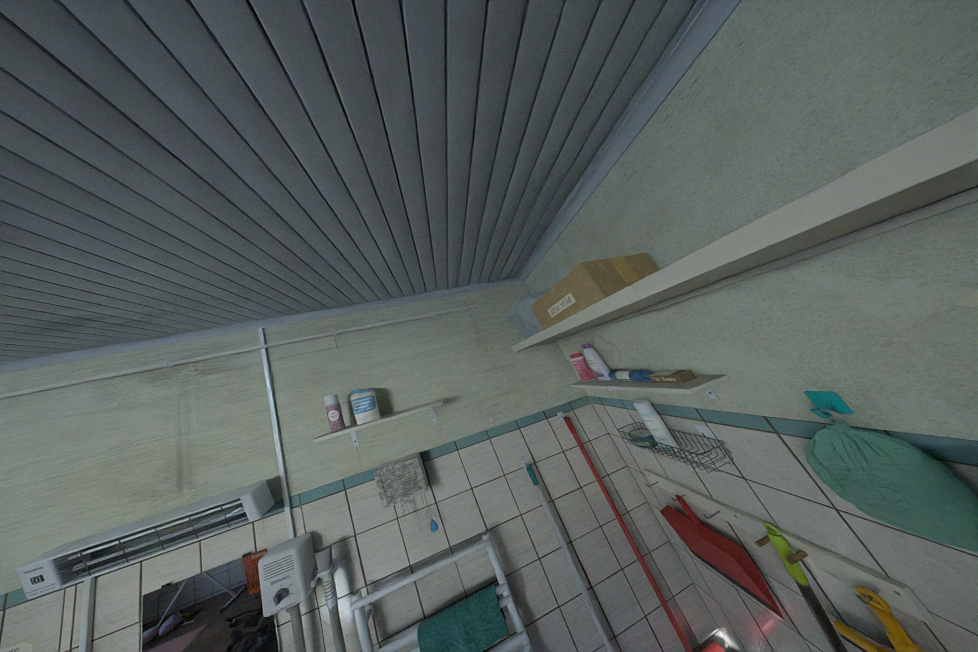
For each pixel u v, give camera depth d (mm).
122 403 891
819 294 399
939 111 270
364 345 1124
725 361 568
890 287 337
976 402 310
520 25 347
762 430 549
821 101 334
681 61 441
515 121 484
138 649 682
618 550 974
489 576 875
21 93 290
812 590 532
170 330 939
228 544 794
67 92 298
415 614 804
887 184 182
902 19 271
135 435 862
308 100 367
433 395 1089
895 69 283
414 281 1084
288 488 876
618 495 1056
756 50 369
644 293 408
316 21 295
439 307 1268
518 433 1086
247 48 302
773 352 480
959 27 248
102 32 264
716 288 515
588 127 541
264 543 809
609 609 896
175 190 444
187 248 577
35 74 279
